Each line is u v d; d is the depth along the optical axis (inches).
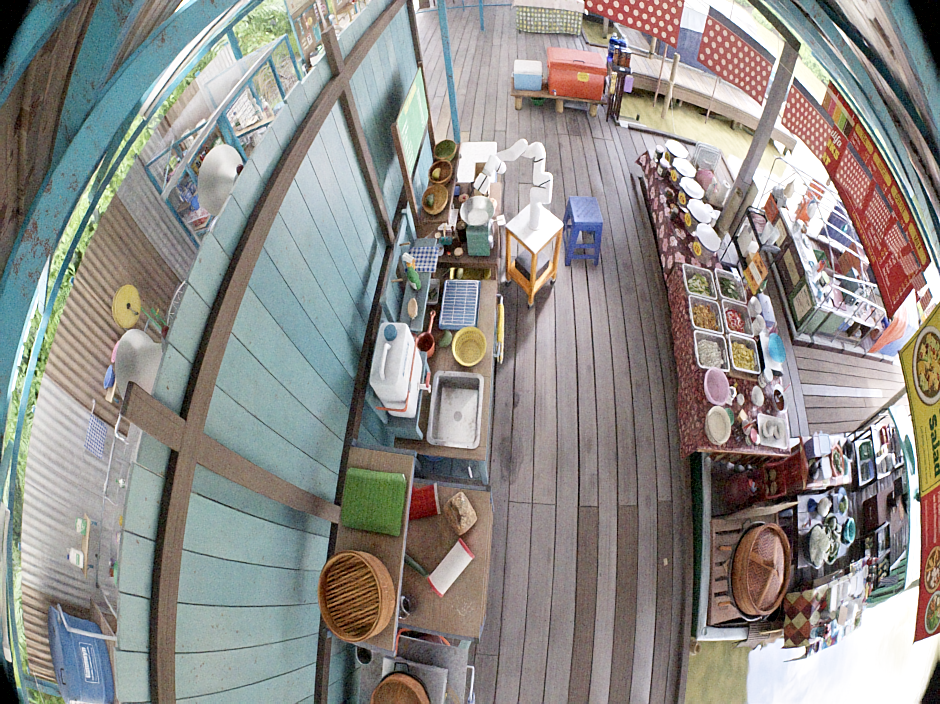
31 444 30.00
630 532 92.77
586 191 147.91
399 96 81.85
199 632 23.91
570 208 120.66
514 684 80.12
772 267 121.36
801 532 65.26
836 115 52.47
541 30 226.42
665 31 24.59
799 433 91.73
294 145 39.75
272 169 37.77
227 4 18.97
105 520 64.35
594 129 167.97
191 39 16.33
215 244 29.42
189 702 18.99
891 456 51.06
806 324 98.32
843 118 48.68
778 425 78.04
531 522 98.41
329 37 42.33
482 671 82.60
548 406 111.47
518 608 88.95
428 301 94.88
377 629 39.27
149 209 86.86
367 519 49.21
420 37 249.64
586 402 110.51
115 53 6.85
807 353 103.36
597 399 110.33
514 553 95.31
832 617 43.87
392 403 68.16
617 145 161.18
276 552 41.43
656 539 90.56
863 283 69.42
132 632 14.44
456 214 105.55
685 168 114.87
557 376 115.08
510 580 92.39
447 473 98.11
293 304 46.47
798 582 70.33
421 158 108.13
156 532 20.63
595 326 120.69
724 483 92.45
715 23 20.85
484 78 200.38
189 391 26.15
